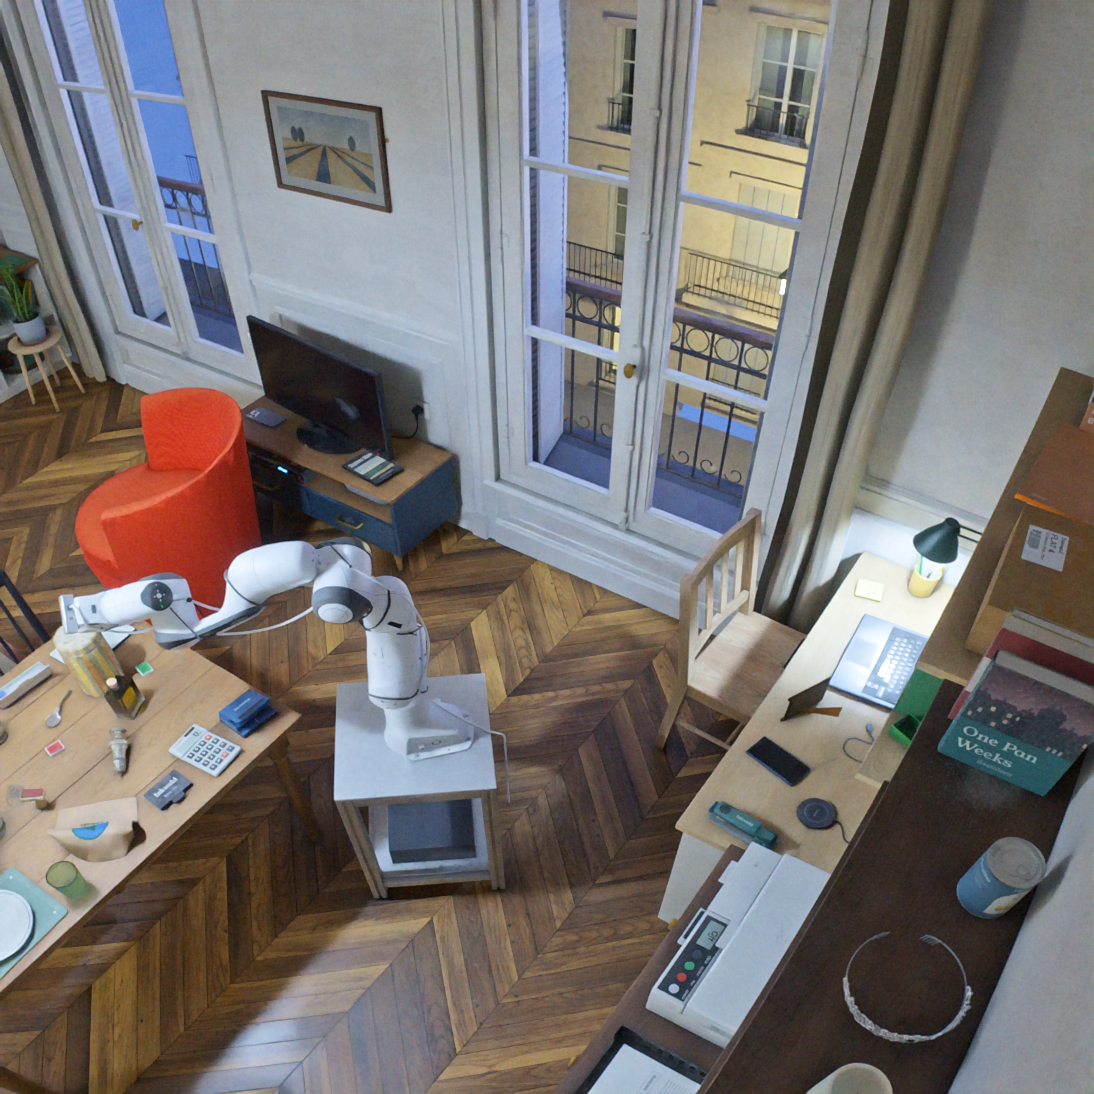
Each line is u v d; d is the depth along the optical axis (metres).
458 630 3.648
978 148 1.946
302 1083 2.410
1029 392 2.286
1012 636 1.177
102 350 4.846
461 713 2.494
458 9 2.389
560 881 2.889
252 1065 2.442
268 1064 2.446
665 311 2.803
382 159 2.908
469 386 3.434
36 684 2.522
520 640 3.613
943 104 1.808
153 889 2.837
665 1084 1.730
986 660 1.229
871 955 1.083
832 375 2.439
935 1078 0.966
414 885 2.875
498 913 2.809
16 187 4.240
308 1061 2.458
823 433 2.576
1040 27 1.691
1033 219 1.986
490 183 2.811
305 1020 2.547
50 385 4.624
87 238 4.245
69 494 4.243
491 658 3.548
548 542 3.824
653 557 3.541
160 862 2.909
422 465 3.655
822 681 2.422
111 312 4.577
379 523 3.675
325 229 3.298
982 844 1.190
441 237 3.033
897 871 1.166
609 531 3.558
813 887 1.888
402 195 2.994
